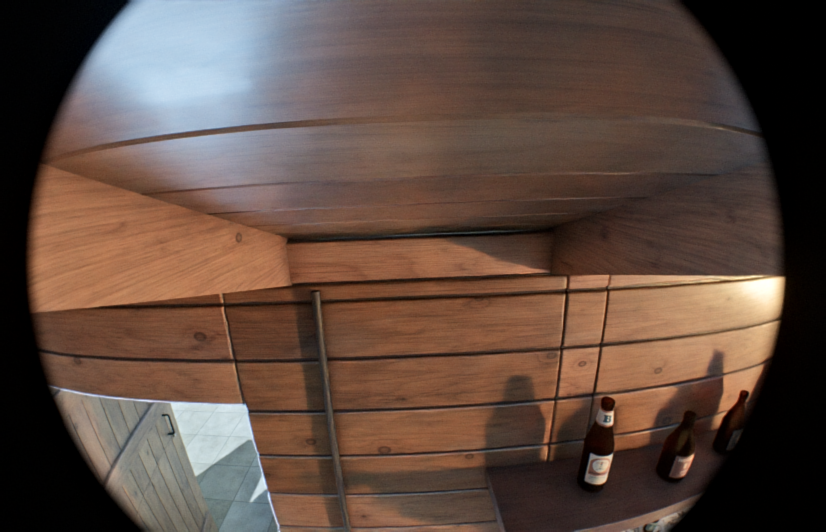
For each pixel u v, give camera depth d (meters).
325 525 0.778
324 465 0.730
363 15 0.089
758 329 0.677
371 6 0.086
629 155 0.216
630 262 0.399
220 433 3.296
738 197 0.239
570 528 0.560
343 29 0.094
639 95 0.134
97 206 0.210
